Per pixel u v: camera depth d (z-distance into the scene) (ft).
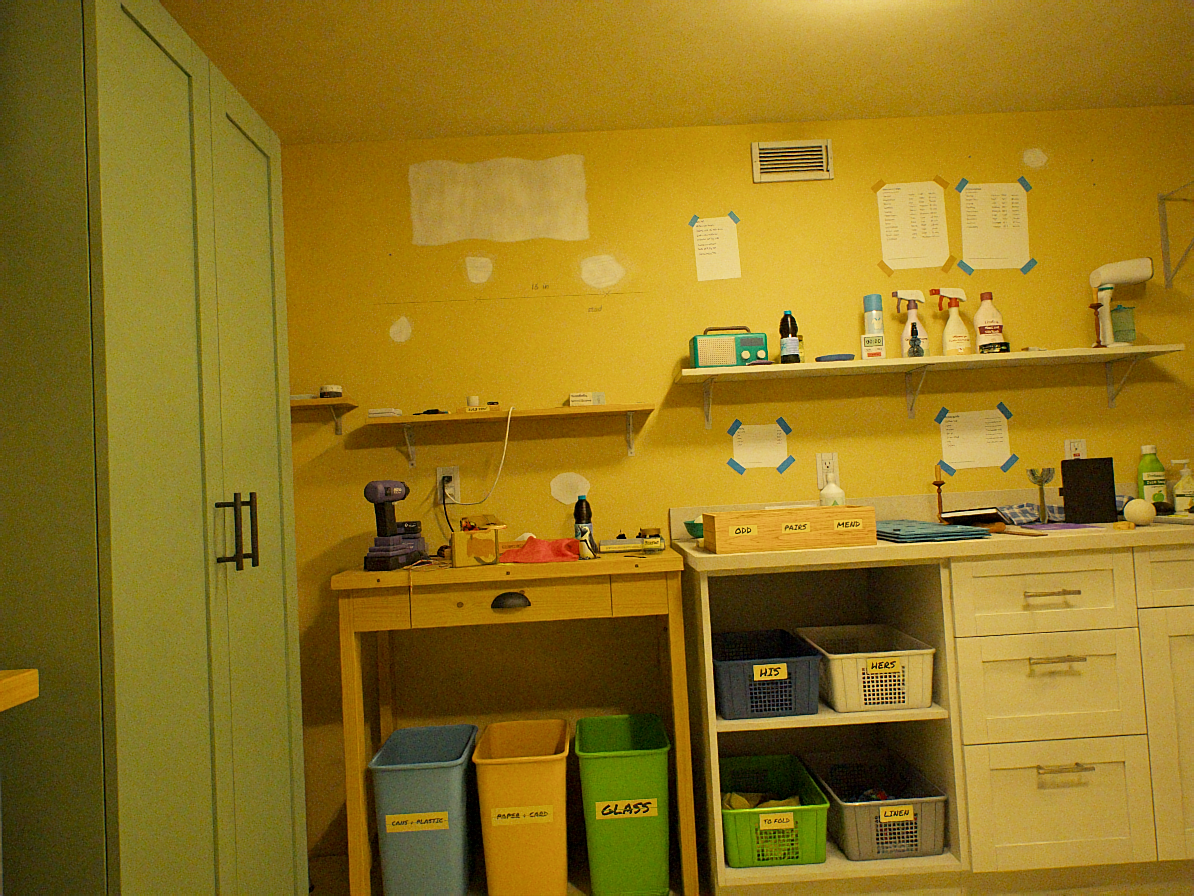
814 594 9.060
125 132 4.291
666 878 7.551
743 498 9.110
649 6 6.878
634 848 7.512
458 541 7.522
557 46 7.427
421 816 7.464
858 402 9.182
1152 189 9.355
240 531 5.031
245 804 5.242
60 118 3.998
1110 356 8.771
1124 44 7.947
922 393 9.201
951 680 7.154
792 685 7.265
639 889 7.516
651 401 9.137
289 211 9.149
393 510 7.775
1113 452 9.214
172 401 4.635
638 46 7.502
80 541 3.912
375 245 9.152
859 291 9.237
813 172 9.231
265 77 7.693
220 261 5.299
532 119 8.876
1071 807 7.088
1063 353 8.518
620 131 9.262
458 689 8.958
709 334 9.182
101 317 3.964
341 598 7.454
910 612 7.919
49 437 3.930
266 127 6.242
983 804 7.048
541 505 9.063
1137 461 9.215
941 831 7.245
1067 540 7.079
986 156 9.333
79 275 3.966
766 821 7.182
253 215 5.965
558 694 8.977
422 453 9.062
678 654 7.492
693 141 9.274
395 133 9.038
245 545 5.520
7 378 3.938
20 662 3.882
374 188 9.179
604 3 6.800
